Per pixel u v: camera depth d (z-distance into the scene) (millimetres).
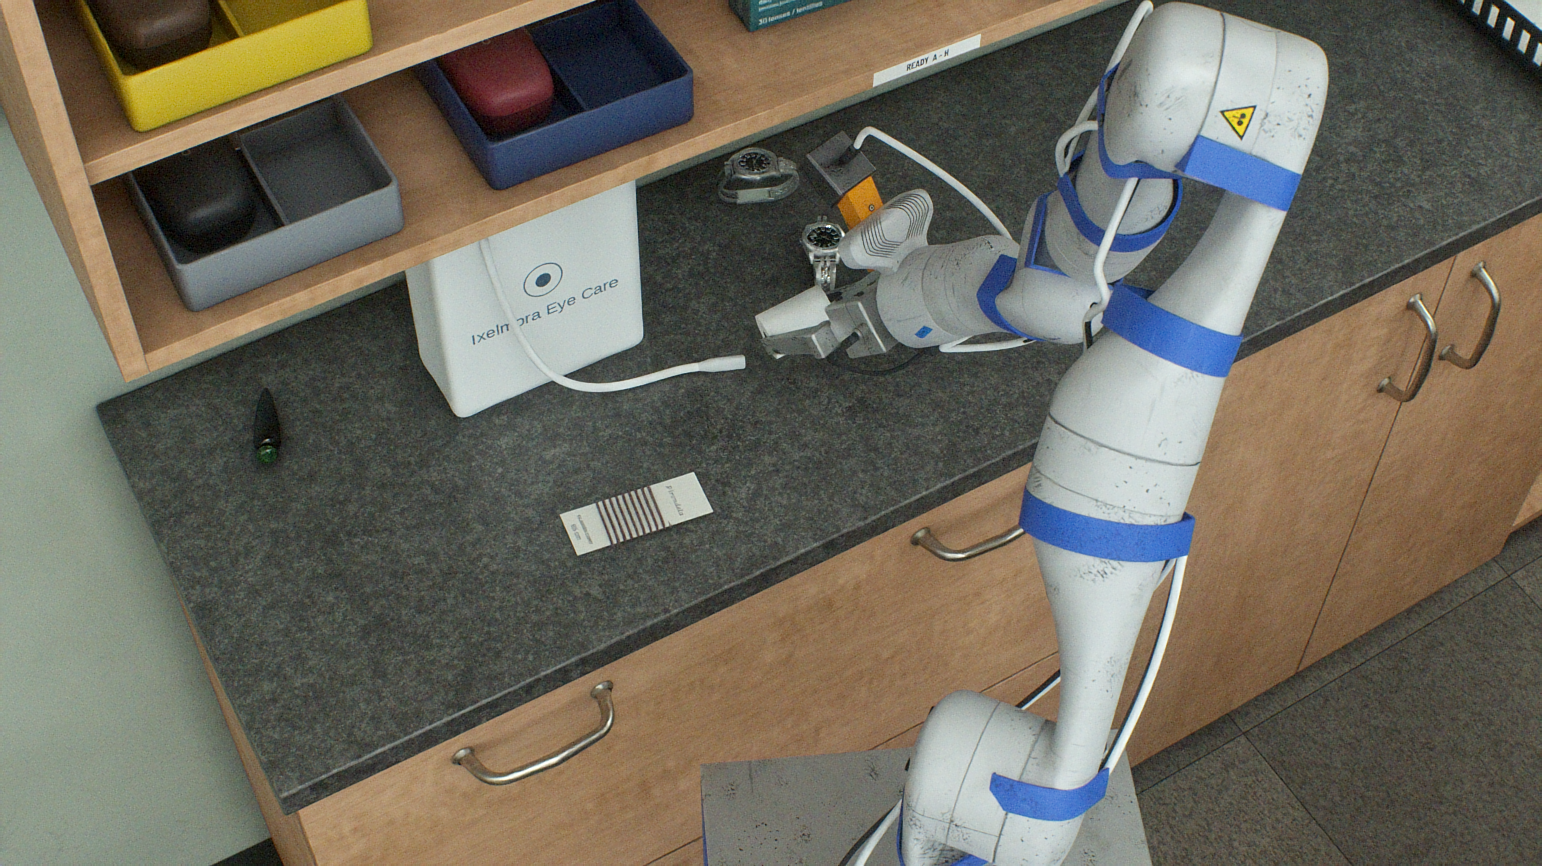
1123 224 1197
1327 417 2041
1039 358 1772
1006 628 1971
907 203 1492
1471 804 2506
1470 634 2678
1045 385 1751
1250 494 2068
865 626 1809
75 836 2125
